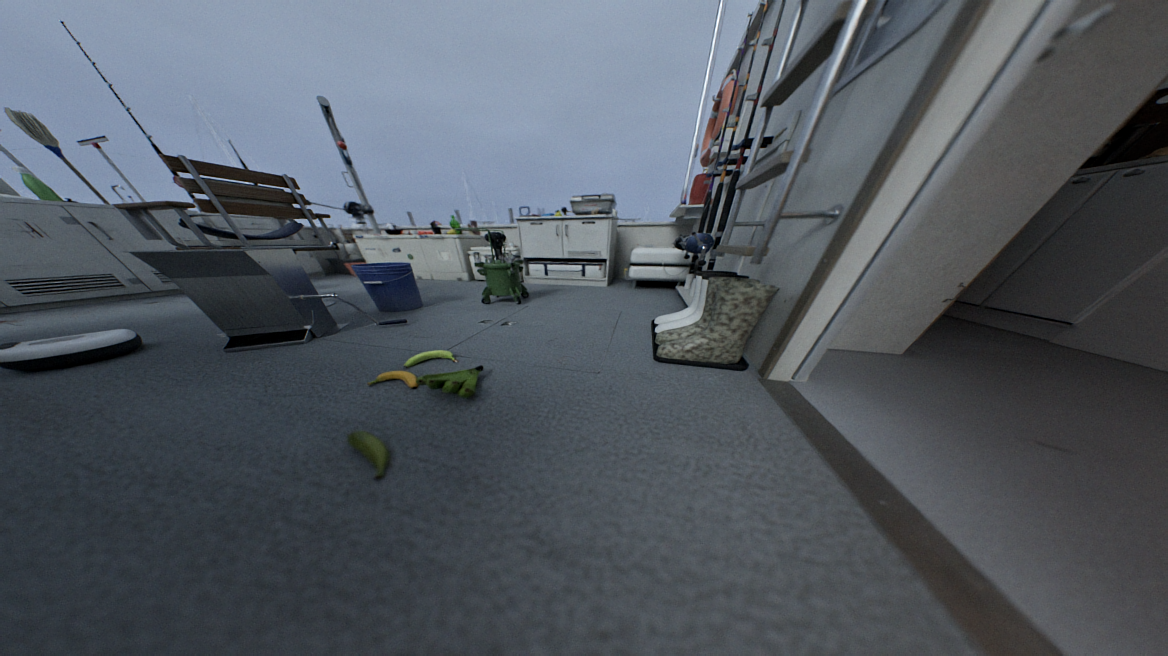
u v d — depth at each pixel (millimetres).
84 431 574
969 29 372
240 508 408
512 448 525
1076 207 1044
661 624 284
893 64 504
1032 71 560
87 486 445
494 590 312
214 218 2230
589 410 643
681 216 2329
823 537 367
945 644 270
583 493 432
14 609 296
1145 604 299
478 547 356
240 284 942
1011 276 1195
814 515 397
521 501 418
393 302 1506
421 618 289
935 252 770
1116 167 965
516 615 291
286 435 561
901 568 332
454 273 2696
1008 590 311
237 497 425
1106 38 519
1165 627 281
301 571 330
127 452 516
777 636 275
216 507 410
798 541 362
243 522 388
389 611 294
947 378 790
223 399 689
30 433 568
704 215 1552
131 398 694
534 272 2521
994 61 384
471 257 2567
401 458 501
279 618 289
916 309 865
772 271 851
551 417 618
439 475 465
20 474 468
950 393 713
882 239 533
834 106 662
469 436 558
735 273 1009
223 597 306
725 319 771
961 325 1283
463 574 327
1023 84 572
